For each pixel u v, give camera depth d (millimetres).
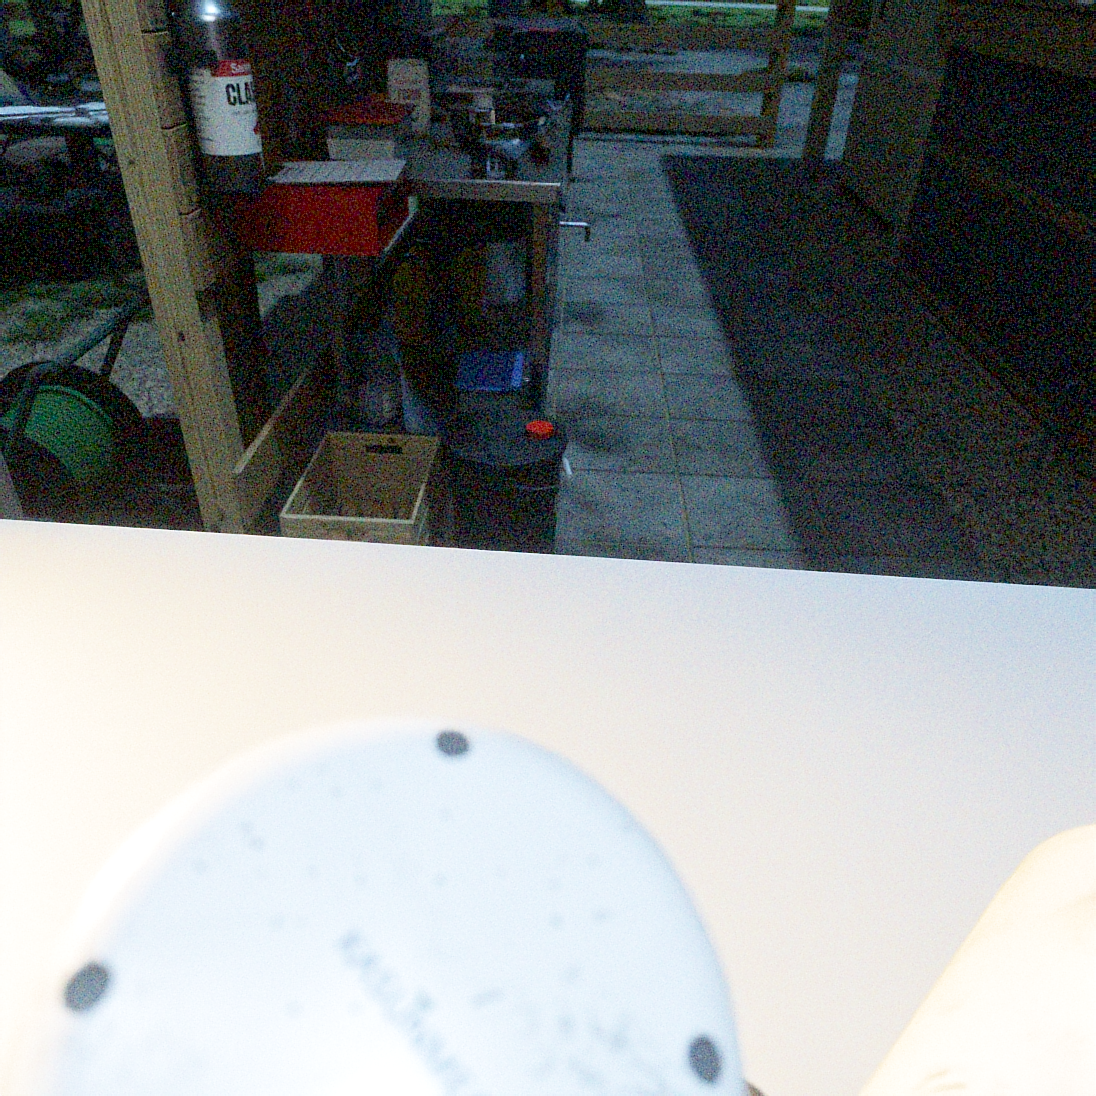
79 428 1941
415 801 128
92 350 3449
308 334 3661
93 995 106
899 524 2535
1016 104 3417
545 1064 110
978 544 2462
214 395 1774
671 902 128
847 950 490
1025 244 3297
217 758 592
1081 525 2569
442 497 2483
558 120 2914
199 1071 102
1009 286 3403
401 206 2089
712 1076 115
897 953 489
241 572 770
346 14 2468
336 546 808
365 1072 105
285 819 122
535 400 2427
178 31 1462
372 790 128
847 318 4051
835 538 2462
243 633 701
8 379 2005
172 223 1581
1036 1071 175
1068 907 213
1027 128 3323
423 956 115
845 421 3106
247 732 612
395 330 3171
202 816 121
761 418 3106
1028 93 3328
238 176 1568
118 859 118
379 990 111
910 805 577
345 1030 108
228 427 1851
